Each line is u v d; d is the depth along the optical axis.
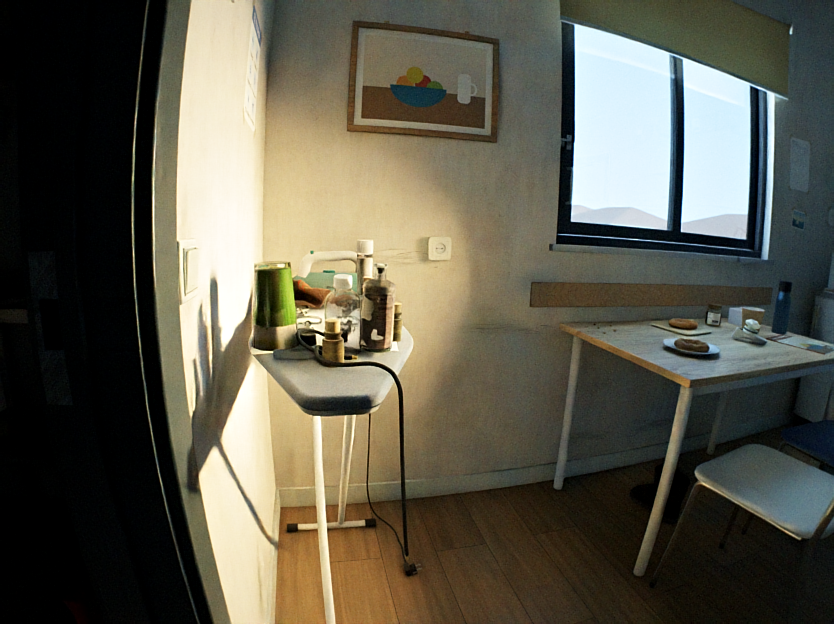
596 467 1.992
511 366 1.791
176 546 0.442
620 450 2.024
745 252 2.065
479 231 1.656
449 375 1.735
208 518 0.606
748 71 1.759
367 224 1.558
